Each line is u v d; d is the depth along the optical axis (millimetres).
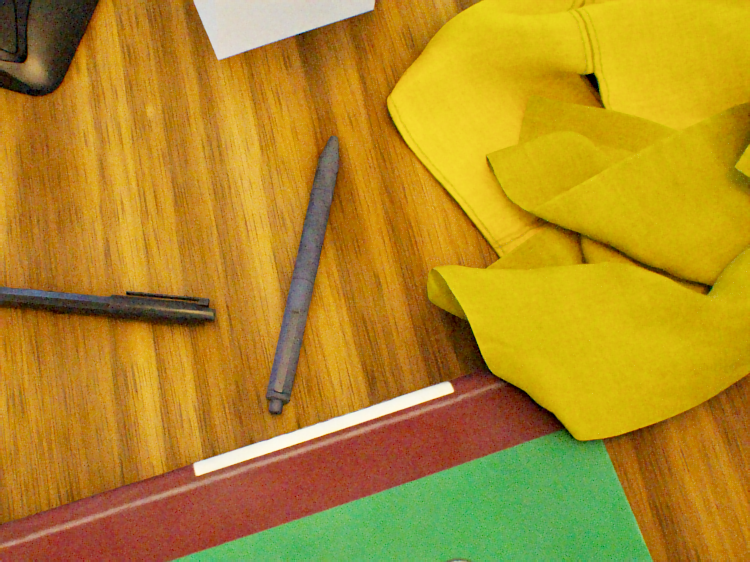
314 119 417
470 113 412
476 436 339
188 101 422
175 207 404
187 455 367
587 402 335
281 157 411
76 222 403
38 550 328
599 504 329
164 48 433
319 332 383
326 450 338
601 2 430
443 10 437
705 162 387
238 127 417
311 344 381
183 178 409
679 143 385
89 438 370
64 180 410
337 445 339
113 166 412
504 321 342
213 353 381
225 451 367
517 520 328
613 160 395
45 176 411
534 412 341
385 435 340
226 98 422
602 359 348
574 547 324
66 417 373
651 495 357
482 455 336
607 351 351
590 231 377
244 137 415
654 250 377
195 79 426
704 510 354
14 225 403
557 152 390
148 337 384
